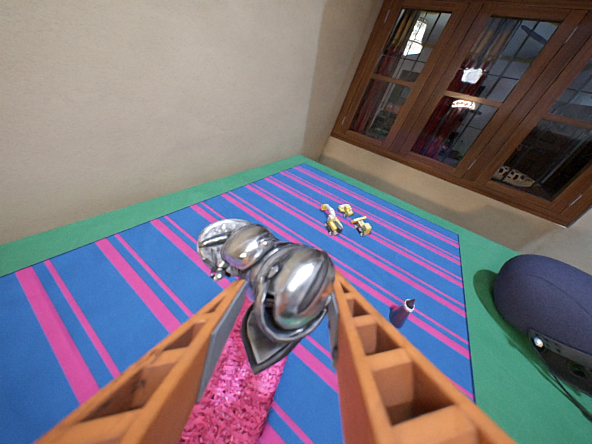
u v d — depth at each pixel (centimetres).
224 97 60.5
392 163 118.4
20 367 24.1
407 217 75.6
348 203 74.7
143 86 43.9
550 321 37.3
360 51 111.9
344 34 92.3
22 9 28.8
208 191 62.0
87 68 36.3
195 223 49.6
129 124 45.3
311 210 65.5
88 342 27.2
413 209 82.4
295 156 103.7
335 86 109.3
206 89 55.1
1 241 38.6
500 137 93.2
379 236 61.7
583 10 74.3
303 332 5.5
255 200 63.3
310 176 87.2
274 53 66.9
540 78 83.2
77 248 37.8
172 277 37.2
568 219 87.8
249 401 23.0
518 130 89.7
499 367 36.5
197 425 21.5
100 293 32.4
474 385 33.2
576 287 38.4
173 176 60.2
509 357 38.5
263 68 66.4
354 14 90.7
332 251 51.9
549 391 34.9
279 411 25.7
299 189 75.4
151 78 44.3
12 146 34.1
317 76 92.0
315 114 107.4
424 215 80.1
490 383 34.0
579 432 30.9
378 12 106.3
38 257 35.0
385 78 112.1
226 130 67.1
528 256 48.0
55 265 34.5
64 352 25.9
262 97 72.3
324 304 6.0
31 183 37.9
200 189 61.9
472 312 45.5
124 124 44.6
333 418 26.3
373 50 112.3
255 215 57.2
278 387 27.6
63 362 25.2
